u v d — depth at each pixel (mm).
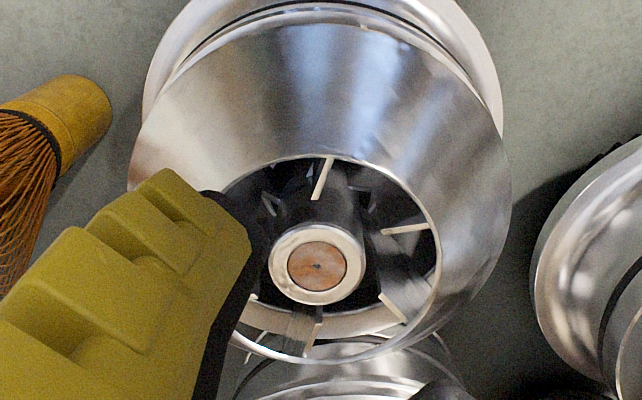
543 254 219
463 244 129
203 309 56
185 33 183
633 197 201
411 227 122
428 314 133
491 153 133
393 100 120
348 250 124
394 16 148
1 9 211
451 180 124
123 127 231
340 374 180
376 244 151
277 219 136
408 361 209
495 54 215
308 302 131
